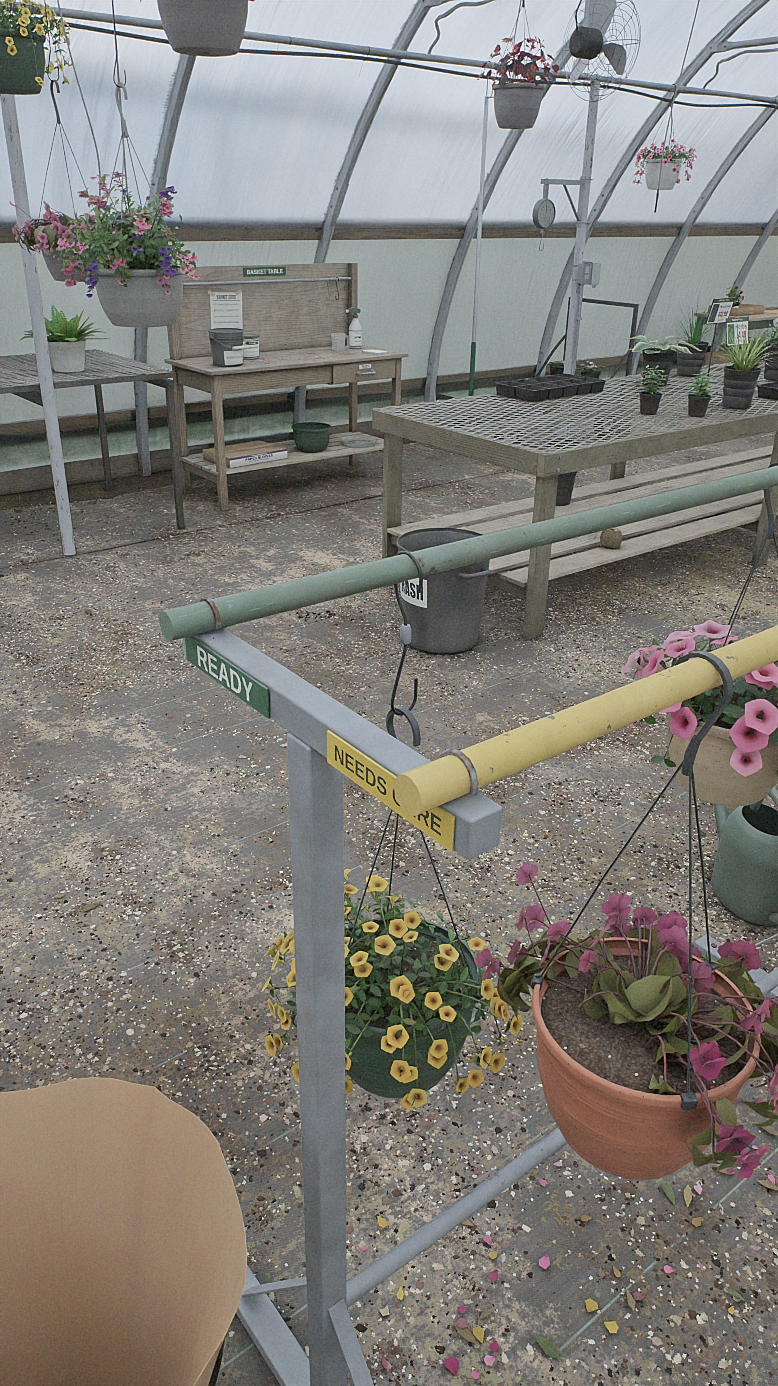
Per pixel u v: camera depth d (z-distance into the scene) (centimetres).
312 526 553.2
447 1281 166.1
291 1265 168.2
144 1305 120.8
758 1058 102.9
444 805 75.0
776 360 531.6
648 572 490.9
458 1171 185.0
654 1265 169.1
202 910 251.7
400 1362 154.3
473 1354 155.6
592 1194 181.1
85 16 418.6
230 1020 218.4
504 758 76.1
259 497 606.1
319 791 92.3
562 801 300.6
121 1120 117.7
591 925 248.9
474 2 484.8
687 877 267.3
